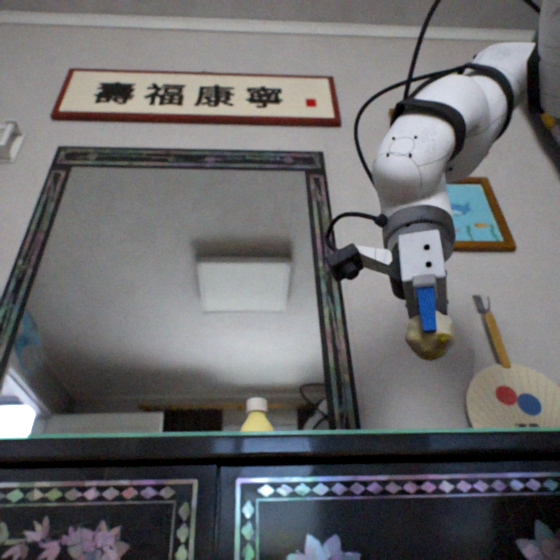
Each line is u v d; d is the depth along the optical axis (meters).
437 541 0.358
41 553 0.341
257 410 0.732
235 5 1.618
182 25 1.644
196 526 0.356
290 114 1.362
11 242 1.060
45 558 0.339
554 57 0.527
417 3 1.632
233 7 1.623
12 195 1.145
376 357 0.937
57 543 0.345
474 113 0.514
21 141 1.256
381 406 0.878
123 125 1.324
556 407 0.868
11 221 1.097
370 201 1.196
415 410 0.877
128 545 0.346
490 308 1.021
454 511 0.371
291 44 1.629
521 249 1.126
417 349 0.459
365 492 0.376
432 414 0.874
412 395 0.894
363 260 0.540
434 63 1.604
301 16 1.654
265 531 0.357
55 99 1.378
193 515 0.360
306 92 1.431
